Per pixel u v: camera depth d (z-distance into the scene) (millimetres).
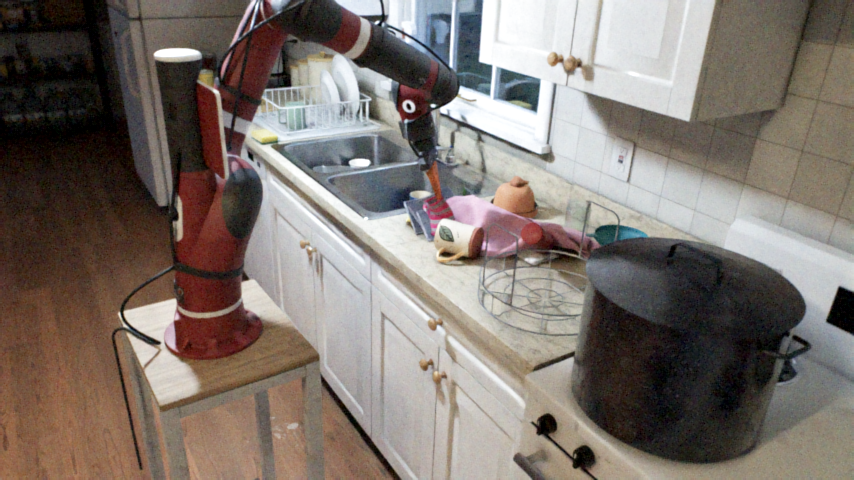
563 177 2016
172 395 1257
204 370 1331
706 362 976
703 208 1612
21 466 2211
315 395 1437
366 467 2267
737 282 1061
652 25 1275
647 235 1702
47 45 5557
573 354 1352
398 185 2403
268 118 2811
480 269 1527
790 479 1052
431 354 1723
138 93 3761
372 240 1817
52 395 2546
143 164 4218
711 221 1601
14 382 2609
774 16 1257
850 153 1297
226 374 1322
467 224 1704
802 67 1341
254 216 1330
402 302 1806
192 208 1274
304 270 2476
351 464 2277
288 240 2558
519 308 1375
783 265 1378
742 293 1032
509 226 1859
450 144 2491
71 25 5296
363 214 1945
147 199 4384
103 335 2928
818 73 1317
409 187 2432
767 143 1438
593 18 1395
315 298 2425
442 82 1543
